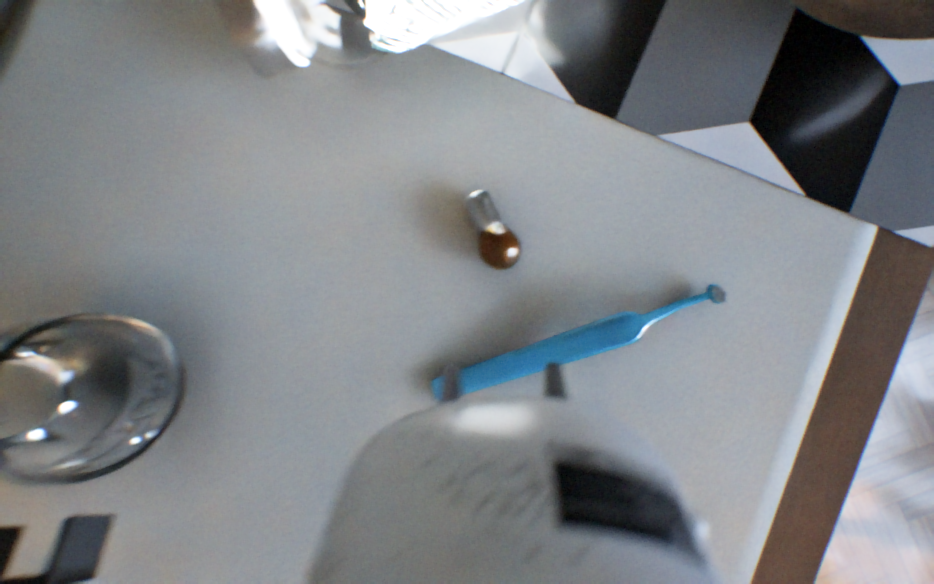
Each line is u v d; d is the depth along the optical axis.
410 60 0.233
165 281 0.229
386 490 0.067
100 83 0.238
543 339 0.209
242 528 0.218
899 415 0.970
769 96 0.223
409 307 0.223
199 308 0.227
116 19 0.241
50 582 0.152
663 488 0.068
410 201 0.227
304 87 0.234
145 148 0.235
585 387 0.217
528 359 0.206
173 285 0.228
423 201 0.227
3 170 0.237
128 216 0.232
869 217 0.217
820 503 0.209
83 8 0.242
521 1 0.232
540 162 0.226
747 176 0.222
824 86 0.223
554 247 0.223
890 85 0.222
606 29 0.229
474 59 0.230
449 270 0.224
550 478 0.063
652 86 0.226
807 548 0.208
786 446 0.212
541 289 0.221
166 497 0.220
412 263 0.225
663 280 0.219
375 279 0.224
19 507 0.222
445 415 0.078
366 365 0.221
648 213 0.222
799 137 0.221
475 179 0.226
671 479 0.074
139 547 0.219
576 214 0.224
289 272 0.226
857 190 0.218
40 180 0.235
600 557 0.053
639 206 0.223
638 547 0.056
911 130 0.220
